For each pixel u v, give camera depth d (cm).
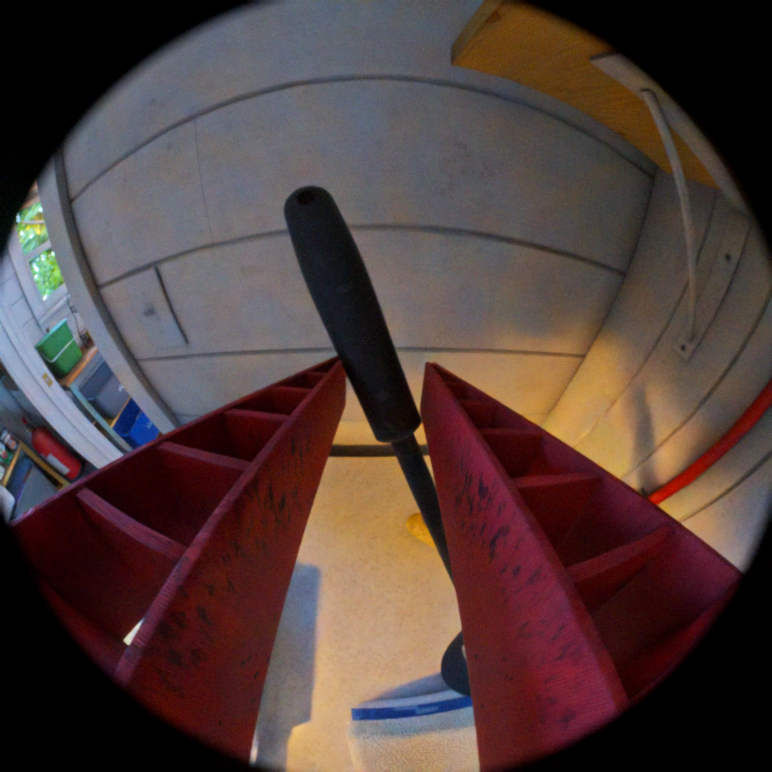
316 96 10.3
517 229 19.0
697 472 10.1
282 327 26.3
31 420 44.0
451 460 5.1
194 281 20.9
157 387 32.0
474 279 23.1
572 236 18.6
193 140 10.6
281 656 17.4
